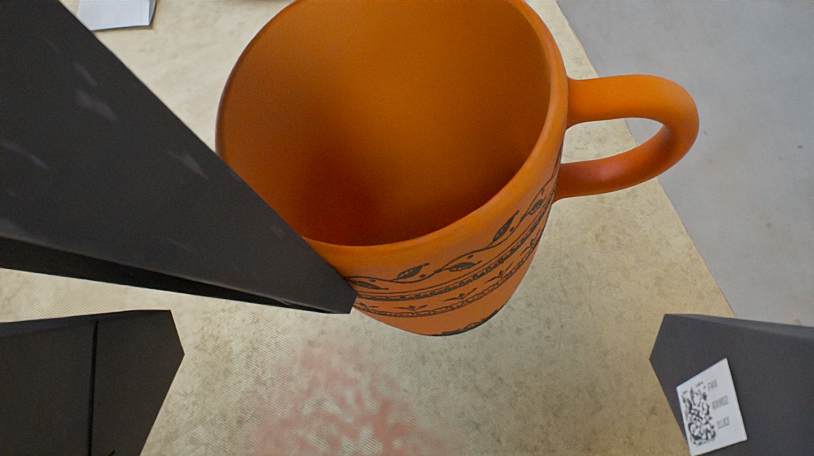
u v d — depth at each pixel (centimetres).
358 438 27.3
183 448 27.5
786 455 6.4
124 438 8.2
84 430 7.2
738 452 7.4
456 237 11.0
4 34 5.2
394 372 28.4
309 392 28.3
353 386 28.3
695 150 121.4
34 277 31.6
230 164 12.9
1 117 5.3
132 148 6.7
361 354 28.9
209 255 8.2
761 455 6.9
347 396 28.1
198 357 29.3
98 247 6.5
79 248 6.3
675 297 29.2
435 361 28.6
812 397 6.0
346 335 29.3
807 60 129.3
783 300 107.4
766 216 114.4
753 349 7.1
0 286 31.5
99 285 31.2
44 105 5.7
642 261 30.1
